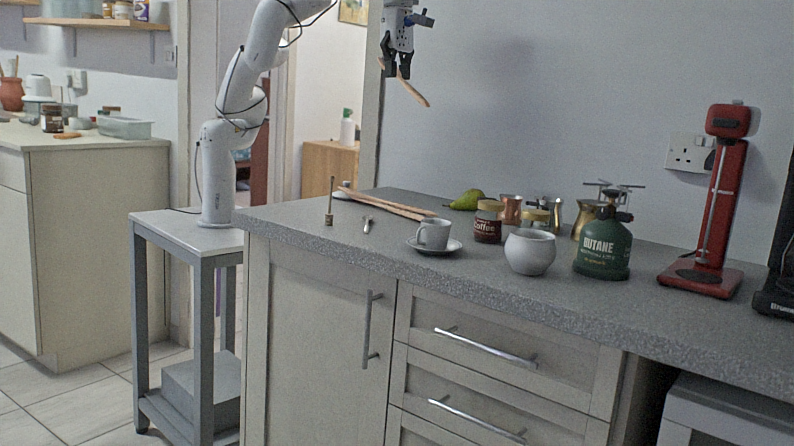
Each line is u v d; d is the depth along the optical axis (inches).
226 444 69.26
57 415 82.15
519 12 60.92
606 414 38.17
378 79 71.95
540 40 60.04
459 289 41.50
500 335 42.29
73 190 88.58
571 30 58.09
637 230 57.09
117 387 90.32
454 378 44.78
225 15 322.34
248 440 61.06
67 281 90.57
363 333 50.01
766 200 50.52
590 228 43.81
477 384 43.65
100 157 90.83
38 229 85.72
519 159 63.19
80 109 115.23
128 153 94.27
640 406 40.96
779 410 36.03
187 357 101.25
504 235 53.96
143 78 101.45
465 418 42.56
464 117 66.34
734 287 41.91
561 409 39.98
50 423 80.26
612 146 57.36
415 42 68.71
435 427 46.51
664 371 46.08
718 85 51.41
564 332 39.07
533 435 41.86
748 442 34.81
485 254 47.36
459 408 45.28
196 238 65.05
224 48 326.58
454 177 68.19
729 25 50.31
